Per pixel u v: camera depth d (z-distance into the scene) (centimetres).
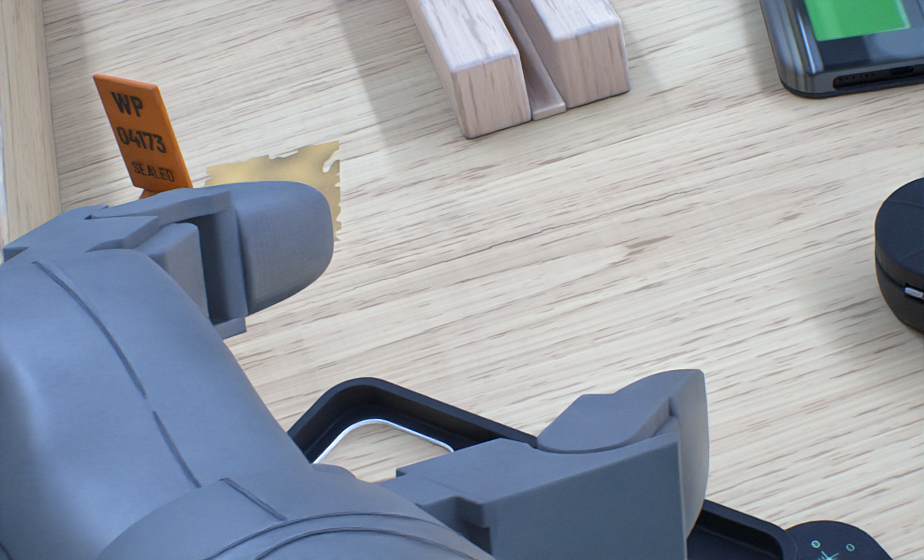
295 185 34.2
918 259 48.9
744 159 57.6
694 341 51.9
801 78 58.9
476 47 59.9
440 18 61.7
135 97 53.6
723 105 60.0
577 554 24.2
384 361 53.7
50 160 63.2
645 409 26.6
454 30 60.9
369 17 68.3
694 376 28.8
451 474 24.5
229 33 69.4
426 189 59.6
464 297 55.2
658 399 27.0
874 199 55.0
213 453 21.2
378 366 53.6
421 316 54.9
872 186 55.4
